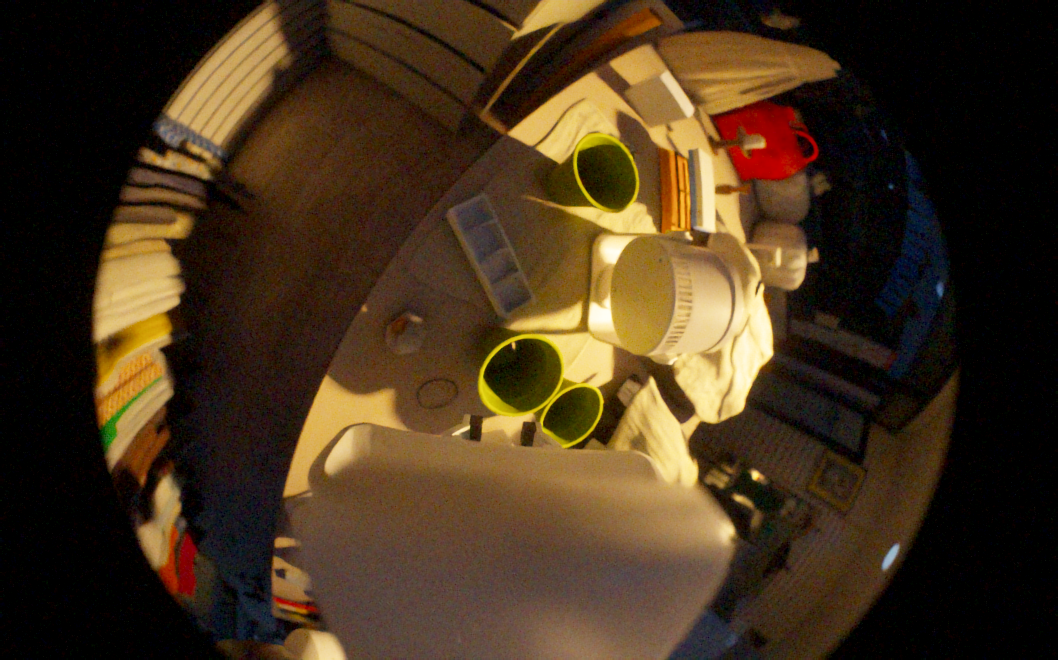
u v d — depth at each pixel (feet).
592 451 0.508
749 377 2.115
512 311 1.238
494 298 1.185
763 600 3.136
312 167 2.277
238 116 0.944
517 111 3.153
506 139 1.054
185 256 1.444
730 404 2.110
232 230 1.910
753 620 2.816
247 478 2.786
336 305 3.099
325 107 1.947
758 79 0.792
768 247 1.841
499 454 0.461
